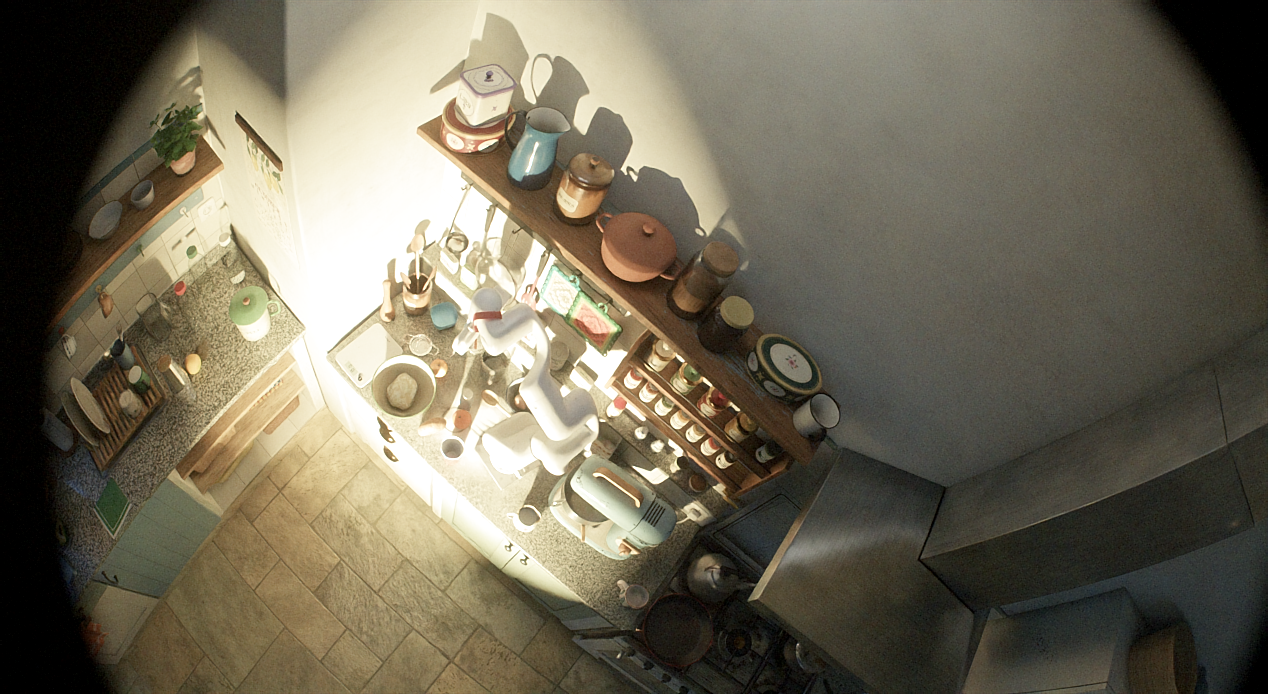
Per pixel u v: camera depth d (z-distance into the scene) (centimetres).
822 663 201.1
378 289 186.5
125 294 127.6
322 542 232.6
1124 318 82.0
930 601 128.1
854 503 140.6
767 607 126.6
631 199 135.1
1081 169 70.8
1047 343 97.1
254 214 140.5
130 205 101.7
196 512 177.0
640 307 130.2
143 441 136.5
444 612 246.1
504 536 188.3
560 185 124.0
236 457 195.0
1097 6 48.9
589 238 131.9
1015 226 86.3
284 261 148.6
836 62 84.6
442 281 199.4
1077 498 90.5
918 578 127.6
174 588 185.4
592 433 149.8
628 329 170.4
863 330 124.1
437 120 128.0
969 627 129.1
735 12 86.7
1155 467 74.0
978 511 119.4
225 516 207.8
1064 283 86.8
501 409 200.7
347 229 142.6
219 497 205.9
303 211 118.0
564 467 148.4
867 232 106.7
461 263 197.6
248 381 164.2
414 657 231.6
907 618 128.2
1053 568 102.2
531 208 128.8
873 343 124.9
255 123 98.9
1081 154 69.0
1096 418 99.3
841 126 93.6
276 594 212.7
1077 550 94.8
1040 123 70.4
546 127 123.1
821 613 127.2
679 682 195.5
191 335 157.6
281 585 215.5
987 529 111.6
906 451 141.3
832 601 127.1
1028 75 65.8
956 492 133.8
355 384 182.4
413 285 198.5
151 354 146.8
